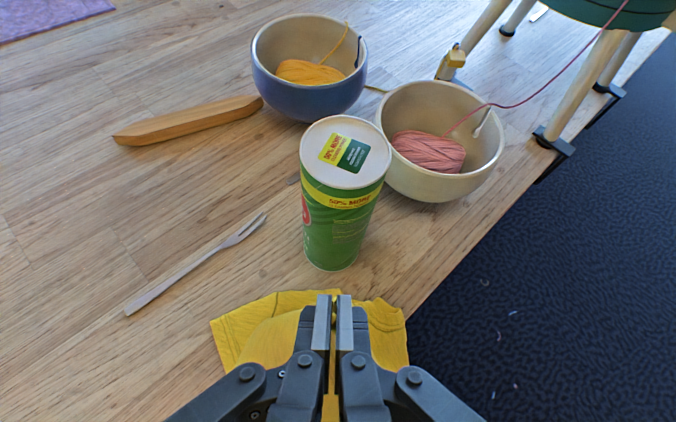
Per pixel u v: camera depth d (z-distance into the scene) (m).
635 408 1.020
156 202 0.396
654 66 1.919
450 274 1.183
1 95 0.455
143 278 0.351
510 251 1.249
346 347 0.120
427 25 0.624
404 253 0.392
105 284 0.345
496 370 1.039
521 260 1.234
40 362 0.306
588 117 0.537
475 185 0.356
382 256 0.387
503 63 0.587
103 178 0.406
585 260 1.257
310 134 0.239
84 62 0.500
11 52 0.497
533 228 1.307
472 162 0.420
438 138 0.402
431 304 1.124
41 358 0.308
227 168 0.429
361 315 0.143
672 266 1.277
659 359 1.099
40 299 0.333
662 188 1.468
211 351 0.323
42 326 0.321
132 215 0.385
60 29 0.531
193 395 0.304
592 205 1.388
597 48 0.400
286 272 0.368
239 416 0.104
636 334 1.134
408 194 0.370
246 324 0.333
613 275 1.237
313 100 0.392
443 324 1.094
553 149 0.495
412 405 0.100
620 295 1.200
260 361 0.247
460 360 1.044
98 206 0.387
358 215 0.258
